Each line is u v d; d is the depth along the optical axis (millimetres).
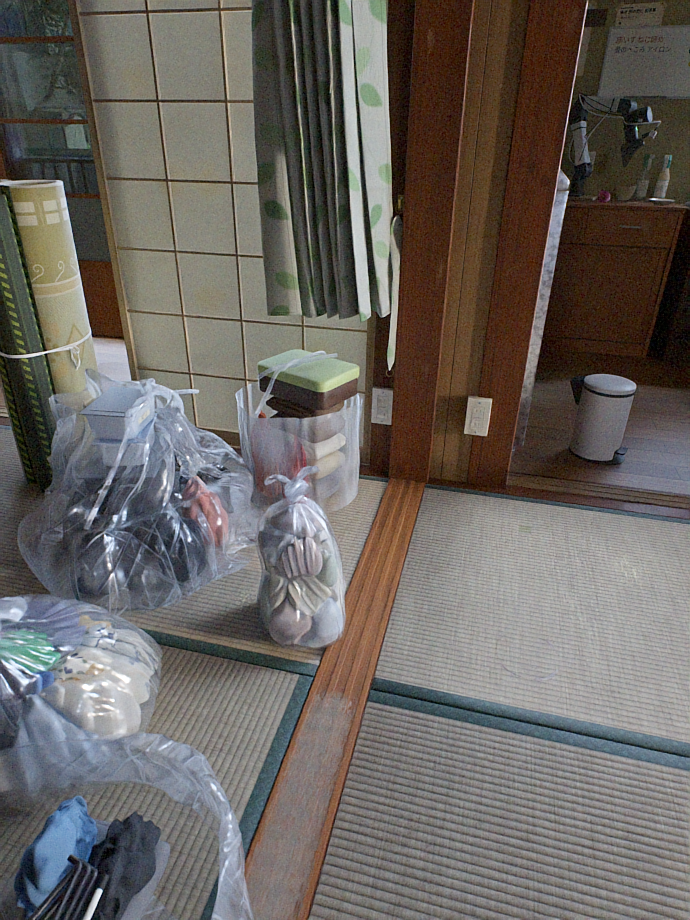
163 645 1344
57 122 2879
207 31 1608
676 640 1378
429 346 1772
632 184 3206
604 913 888
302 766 1083
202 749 1115
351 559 1625
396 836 981
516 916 883
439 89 1465
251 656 1316
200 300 1980
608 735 1154
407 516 1811
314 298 1673
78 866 759
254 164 1738
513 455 2175
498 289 1679
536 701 1222
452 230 1622
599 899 904
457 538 1718
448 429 1925
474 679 1269
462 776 1076
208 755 1105
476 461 1945
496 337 1743
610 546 1695
